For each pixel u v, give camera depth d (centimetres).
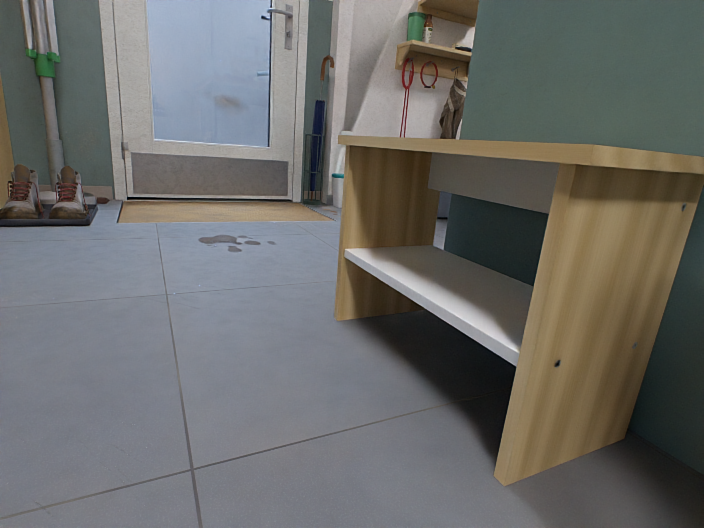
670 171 43.0
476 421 61.8
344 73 247.5
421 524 44.1
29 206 157.7
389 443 55.8
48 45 177.1
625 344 53.0
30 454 49.2
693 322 54.6
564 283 43.9
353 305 93.7
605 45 62.8
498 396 68.7
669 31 55.2
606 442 58.5
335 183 254.6
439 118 285.2
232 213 210.5
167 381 65.6
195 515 43.1
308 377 69.8
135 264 120.2
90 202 198.2
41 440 51.5
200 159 235.5
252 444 53.6
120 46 204.9
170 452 51.2
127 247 136.4
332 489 47.6
